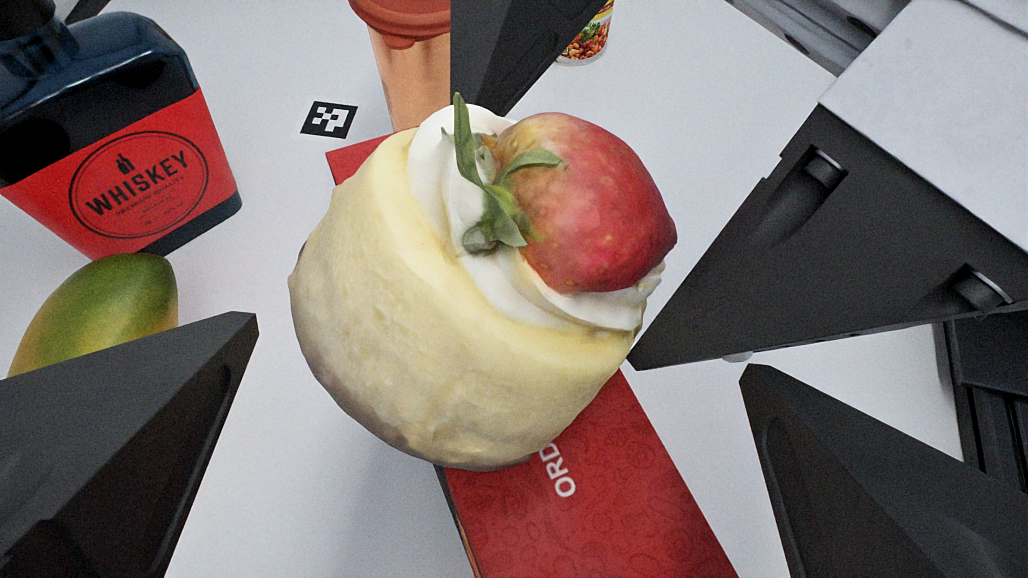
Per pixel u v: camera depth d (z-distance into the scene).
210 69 0.562
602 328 0.119
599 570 0.159
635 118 0.547
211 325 0.096
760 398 0.104
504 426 0.120
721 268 0.114
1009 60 0.081
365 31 0.597
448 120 0.128
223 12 0.605
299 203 0.485
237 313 0.101
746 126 0.546
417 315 0.108
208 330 0.094
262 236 0.467
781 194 0.105
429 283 0.107
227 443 0.384
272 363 0.413
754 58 0.595
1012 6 0.080
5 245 0.455
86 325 0.318
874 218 0.092
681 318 0.123
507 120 0.137
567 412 0.126
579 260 0.104
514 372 0.112
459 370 0.111
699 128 0.543
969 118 0.083
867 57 0.091
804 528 0.088
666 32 0.612
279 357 0.416
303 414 0.395
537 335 0.113
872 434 0.089
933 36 0.086
